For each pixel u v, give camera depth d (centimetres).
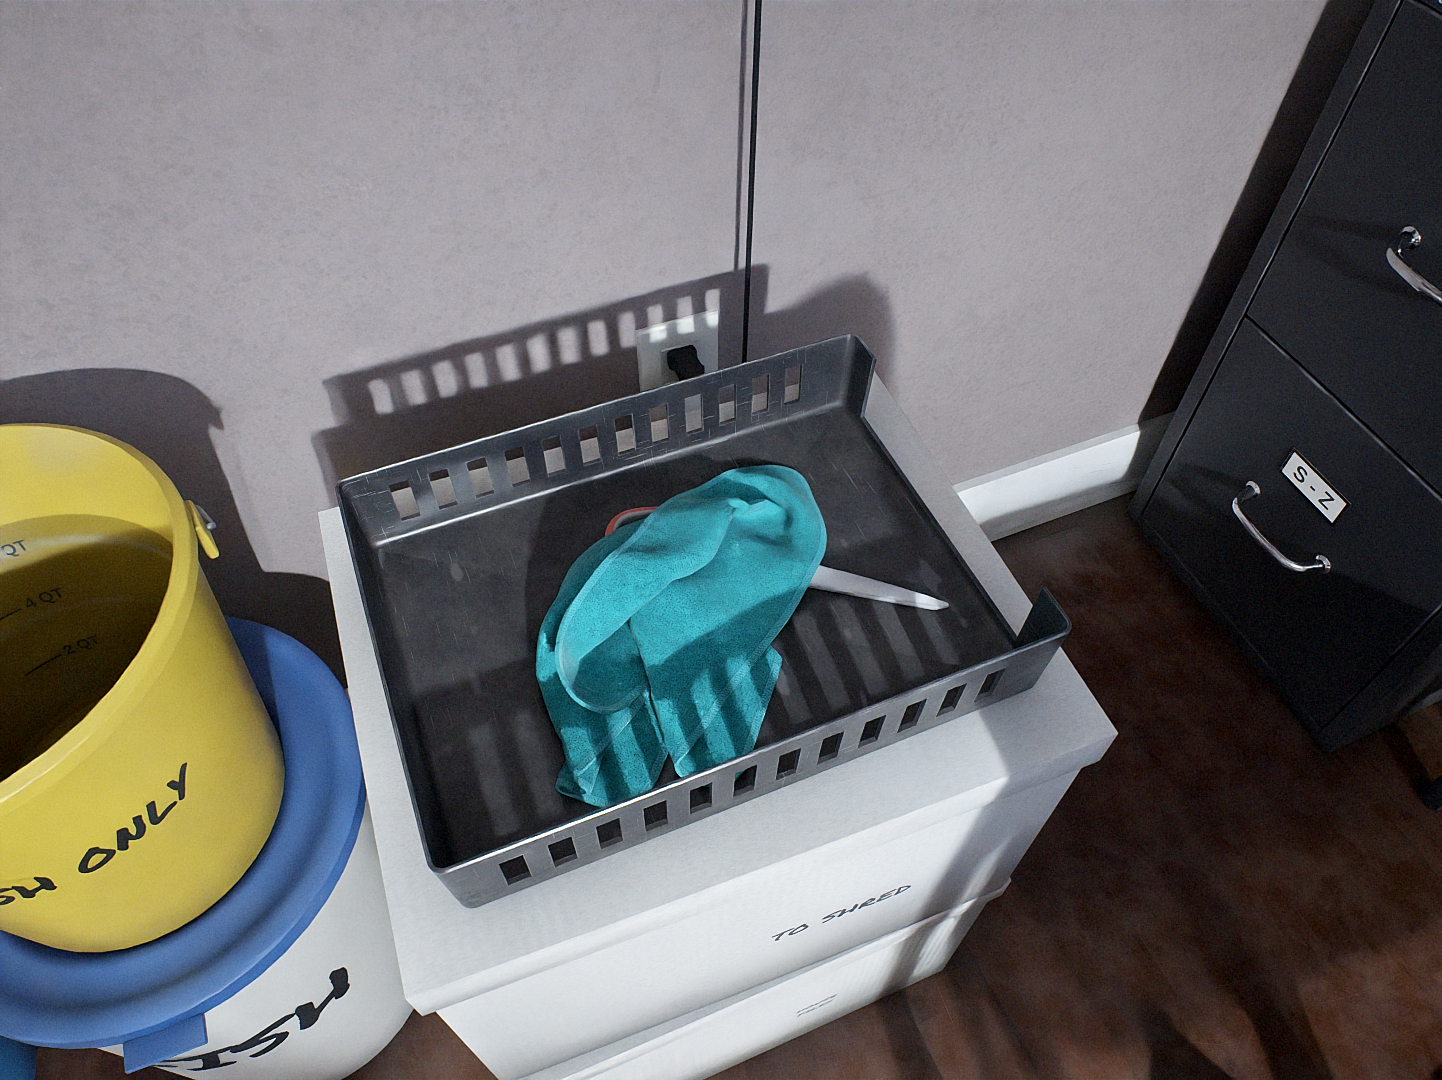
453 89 64.1
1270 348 103.7
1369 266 90.2
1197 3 82.3
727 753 55.7
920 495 67.8
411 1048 95.1
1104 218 97.8
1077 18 78.8
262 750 66.6
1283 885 104.5
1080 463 128.4
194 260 65.7
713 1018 73.9
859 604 62.0
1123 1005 97.5
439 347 78.6
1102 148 90.6
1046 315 105.6
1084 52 81.6
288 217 66.1
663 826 52.2
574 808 54.0
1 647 68.1
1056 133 87.1
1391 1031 95.7
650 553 59.1
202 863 62.5
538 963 51.3
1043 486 128.2
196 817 59.4
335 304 72.3
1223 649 122.1
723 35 68.5
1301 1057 94.5
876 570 63.6
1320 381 99.1
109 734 48.1
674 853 52.9
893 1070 94.1
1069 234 97.5
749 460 69.1
